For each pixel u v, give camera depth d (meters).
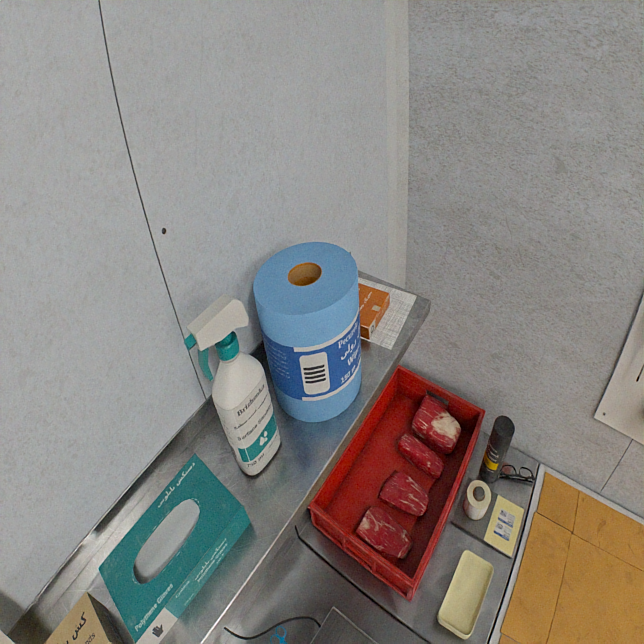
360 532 1.055
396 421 1.353
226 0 0.435
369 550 0.934
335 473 1.131
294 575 1.016
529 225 0.852
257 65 0.529
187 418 0.621
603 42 0.511
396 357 0.739
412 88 0.883
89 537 0.467
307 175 0.725
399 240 1.156
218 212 0.561
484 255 0.988
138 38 0.350
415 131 0.944
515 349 1.057
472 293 1.076
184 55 0.416
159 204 0.464
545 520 1.015
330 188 0.805
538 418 1.107
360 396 0.677
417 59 0.831
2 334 0.301
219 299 0.456
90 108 0.331
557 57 0.604
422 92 0.871
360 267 1.031
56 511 0.410
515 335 1.035
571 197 0.739
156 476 0.576
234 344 0.470
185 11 0.390
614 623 0.729
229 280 0.626
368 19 0.730
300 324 0.526
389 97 0.901
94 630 0.349
